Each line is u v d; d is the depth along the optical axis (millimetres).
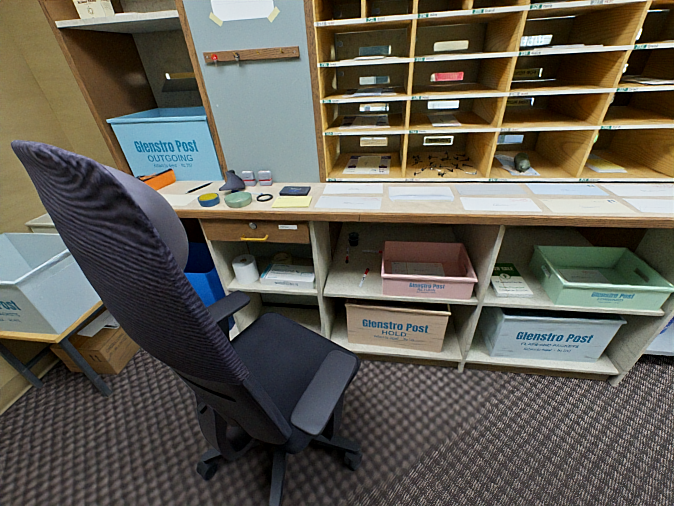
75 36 1157
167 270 372
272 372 1003
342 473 1126
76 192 363
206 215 1108
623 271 1272
